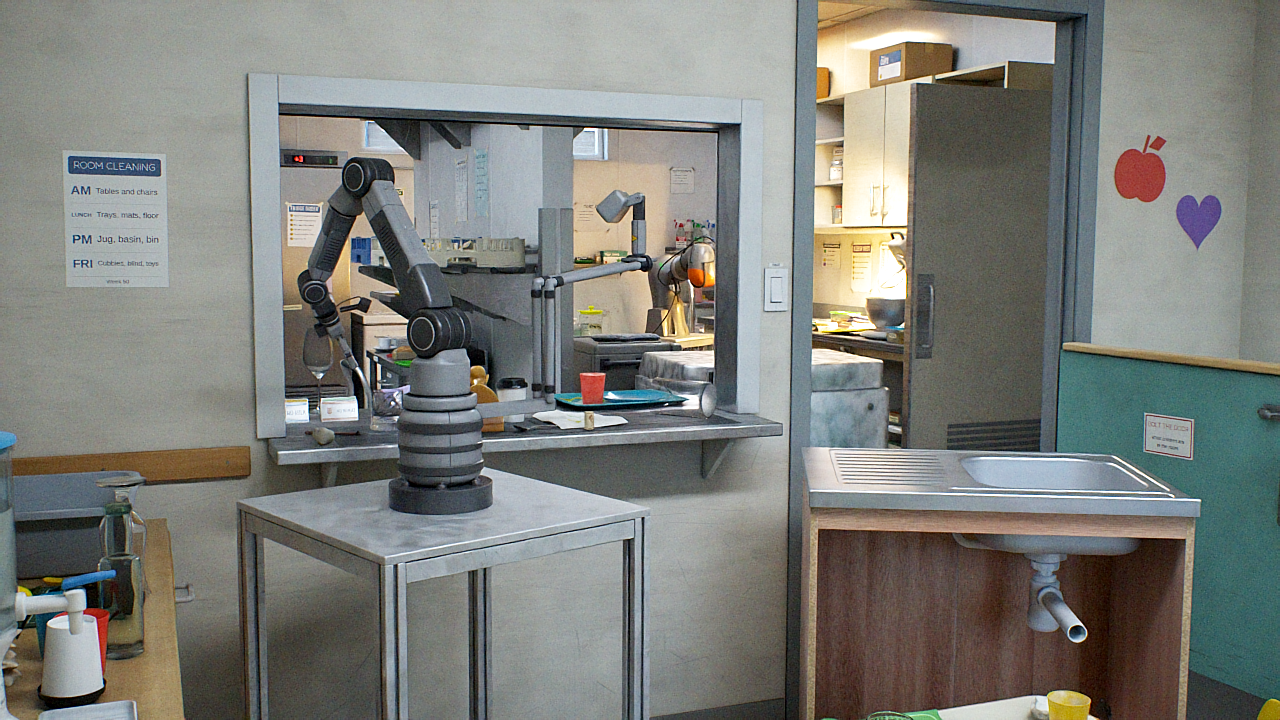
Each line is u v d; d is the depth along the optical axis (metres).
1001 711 2.352
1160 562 2.759
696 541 3.372
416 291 2.417
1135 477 2.862
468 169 5.676
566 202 4.681
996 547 2.770
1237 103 3.945
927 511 2.640
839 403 4.186
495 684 3.194
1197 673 3.326
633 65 3.181
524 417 3.286
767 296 3.378
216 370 2.870
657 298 6.818
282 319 2.902
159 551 2.479
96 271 2.756
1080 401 3.689
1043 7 3.621
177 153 2.797
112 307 2.776
